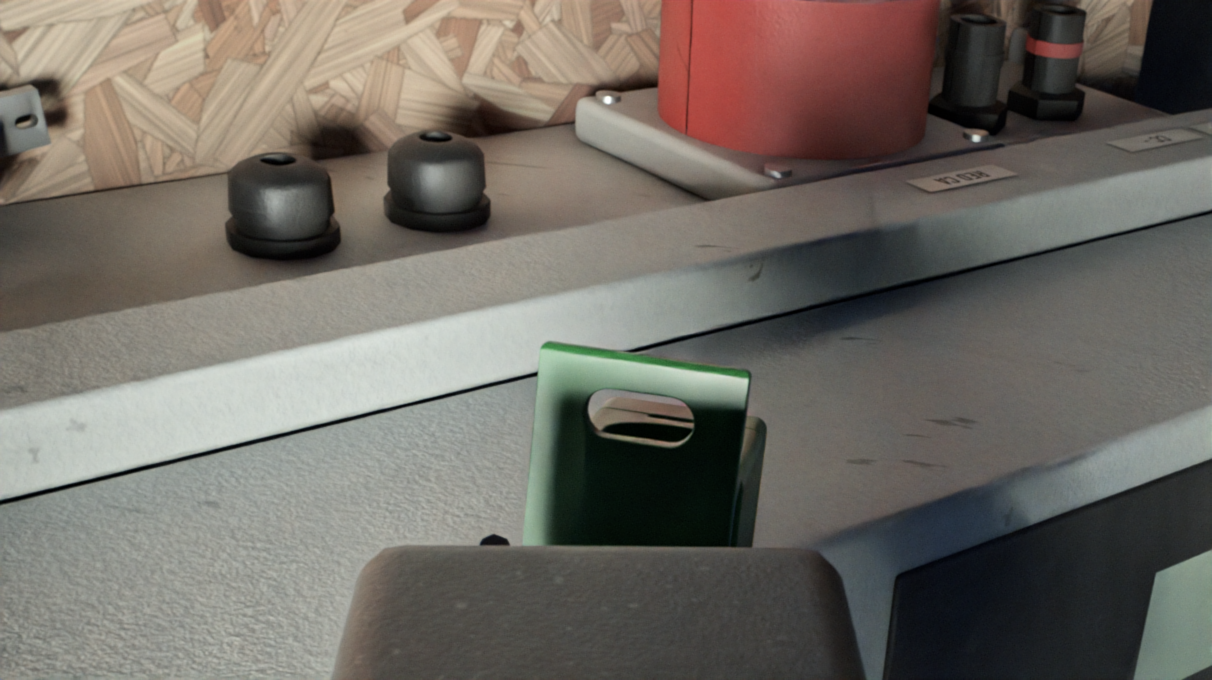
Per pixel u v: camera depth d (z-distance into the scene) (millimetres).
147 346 327
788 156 462
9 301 374
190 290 387
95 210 423
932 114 542
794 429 359
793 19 445
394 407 357
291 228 405
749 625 112
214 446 329
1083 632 389
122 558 295
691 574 117
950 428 366
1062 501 363
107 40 422
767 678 106
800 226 413
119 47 425
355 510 316
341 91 467
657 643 109
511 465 335
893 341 402
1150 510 384
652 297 381
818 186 439
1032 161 472
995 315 421
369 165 467
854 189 439
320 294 354
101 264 395
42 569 290
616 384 160
